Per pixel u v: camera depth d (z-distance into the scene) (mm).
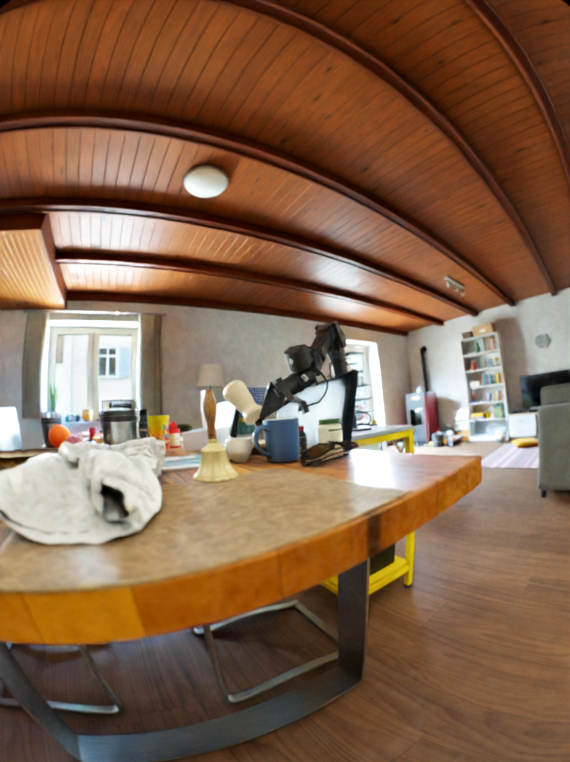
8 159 821
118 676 512
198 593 169
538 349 3843
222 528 254
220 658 702
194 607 165
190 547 210
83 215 1666
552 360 3620
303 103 1069
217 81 869
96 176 1328
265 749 310
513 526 1325
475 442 4516
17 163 896
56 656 490
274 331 4471
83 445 479
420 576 1121
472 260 2853
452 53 565
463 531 1477
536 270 2853
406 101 933
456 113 983
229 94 969
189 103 981
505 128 962
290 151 1452
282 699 504
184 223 1989
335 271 3264
